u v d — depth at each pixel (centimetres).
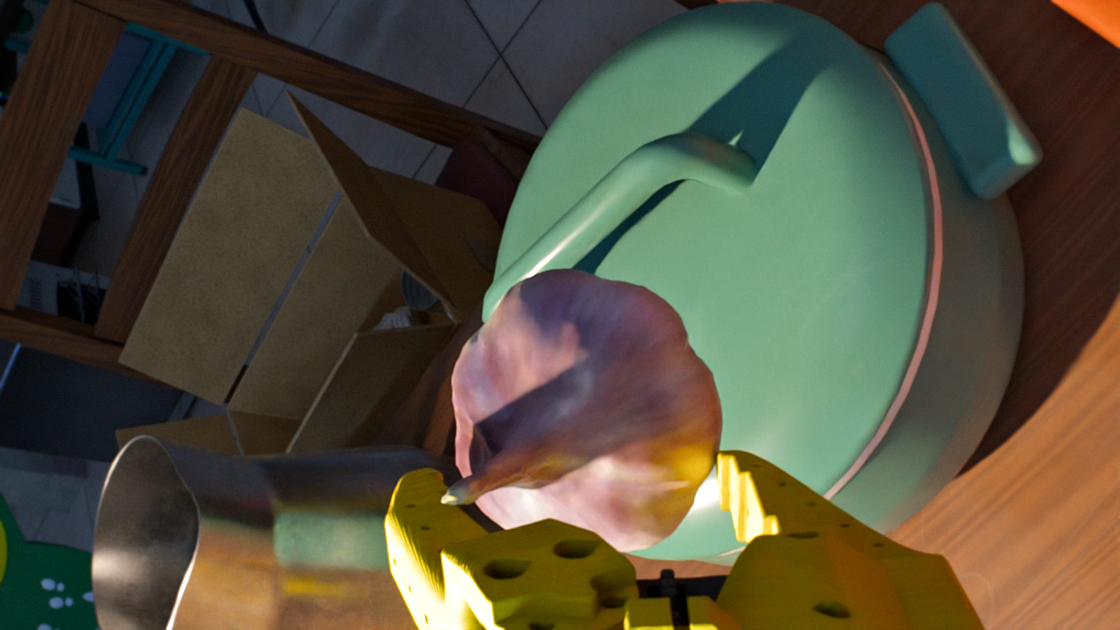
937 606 14.3
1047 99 39.6
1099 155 37.7
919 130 33.0
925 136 33.5
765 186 34.3
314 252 105.2
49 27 97.7
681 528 35.5
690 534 35.4
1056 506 36.6
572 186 40.8
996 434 38.9
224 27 103.0
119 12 98.5
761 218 34.1
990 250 34.0
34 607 114.0
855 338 31.7
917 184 32.0
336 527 46.8
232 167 100.2
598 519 21.6
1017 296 35.5
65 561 117.1
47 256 333.8
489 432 21.6
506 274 36.6
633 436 21.0
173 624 41.6
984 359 34.0
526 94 187.8
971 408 34.4
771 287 33.5
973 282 33.3
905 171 32.2
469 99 199.6
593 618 13.8
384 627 47.3
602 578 14.3
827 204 32.7
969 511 39.1
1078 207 38.0
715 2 91.4
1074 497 36.2
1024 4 40.9
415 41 216.8
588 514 21.5
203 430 109.7
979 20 42.3
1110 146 37.4
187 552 51.5
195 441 108.3
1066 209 38.3
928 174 32.2
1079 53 38.8
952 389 33.5
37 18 383.3
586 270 39.1
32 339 112.1
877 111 33.1
